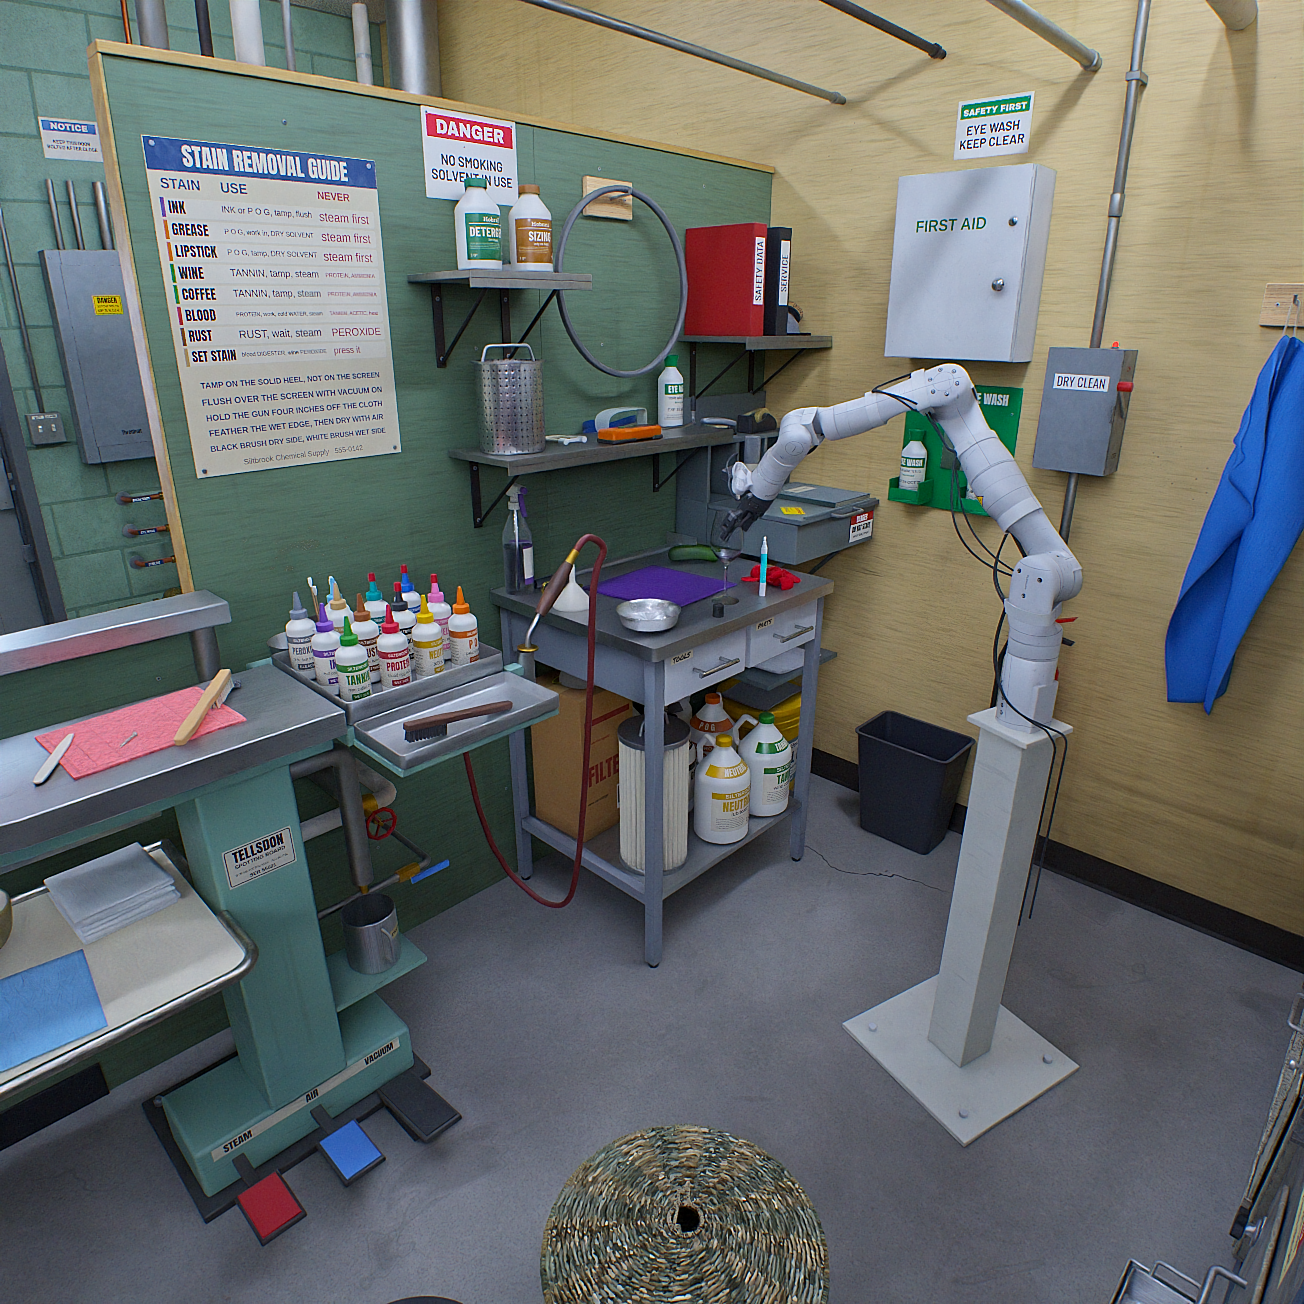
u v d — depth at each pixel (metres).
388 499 1.922
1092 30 1.895
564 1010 2.026
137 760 1.238
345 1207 1.550
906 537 2.595
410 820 2.200
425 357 1.897
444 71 3.498
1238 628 1.892
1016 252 2.018
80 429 3.221
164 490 1.611
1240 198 1.793
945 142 2.199
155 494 3.503
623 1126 1.725
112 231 3.203
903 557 2.621
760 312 2.310
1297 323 1.769
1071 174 2.014
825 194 2.477
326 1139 1.578
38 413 3.163
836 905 2.395
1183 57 1.790
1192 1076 1.817
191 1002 1.222
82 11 2.936
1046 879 2.497
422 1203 1.561
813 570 2.808
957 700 2.619
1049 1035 1.939
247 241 1.562
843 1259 1.464
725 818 2.262
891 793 2.616
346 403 1.788
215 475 1.631
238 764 1.291
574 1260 1.103
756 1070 1.859
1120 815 2.351
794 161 2.516
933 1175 1.614
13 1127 1.636
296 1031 1.575
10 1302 1.357
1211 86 1.771
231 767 1.284
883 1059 1.869
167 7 3.123
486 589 2.191
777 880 2.505
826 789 2.992
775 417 2.814
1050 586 1.448
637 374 2.258
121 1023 1.180
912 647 2.682
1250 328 1.847
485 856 2.429
